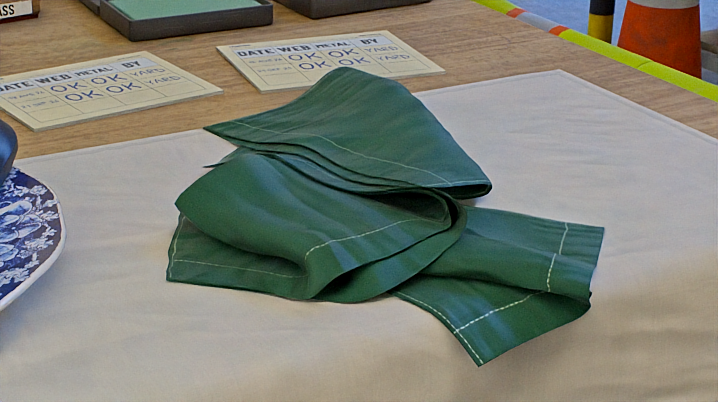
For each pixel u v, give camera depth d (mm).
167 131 810
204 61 936
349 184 702
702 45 3507
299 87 883
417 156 724
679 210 710
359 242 622
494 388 614
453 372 598
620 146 794
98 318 592
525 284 609
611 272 640
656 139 805
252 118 821
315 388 565
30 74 897
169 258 645
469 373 603
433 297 607
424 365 589
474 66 935
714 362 681
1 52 948
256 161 687
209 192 661
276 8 1064
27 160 760
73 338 576
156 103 848
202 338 576
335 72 863
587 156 779
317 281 603
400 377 584
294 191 671
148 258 648
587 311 628
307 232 624
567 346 627
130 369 550
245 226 641
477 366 604
